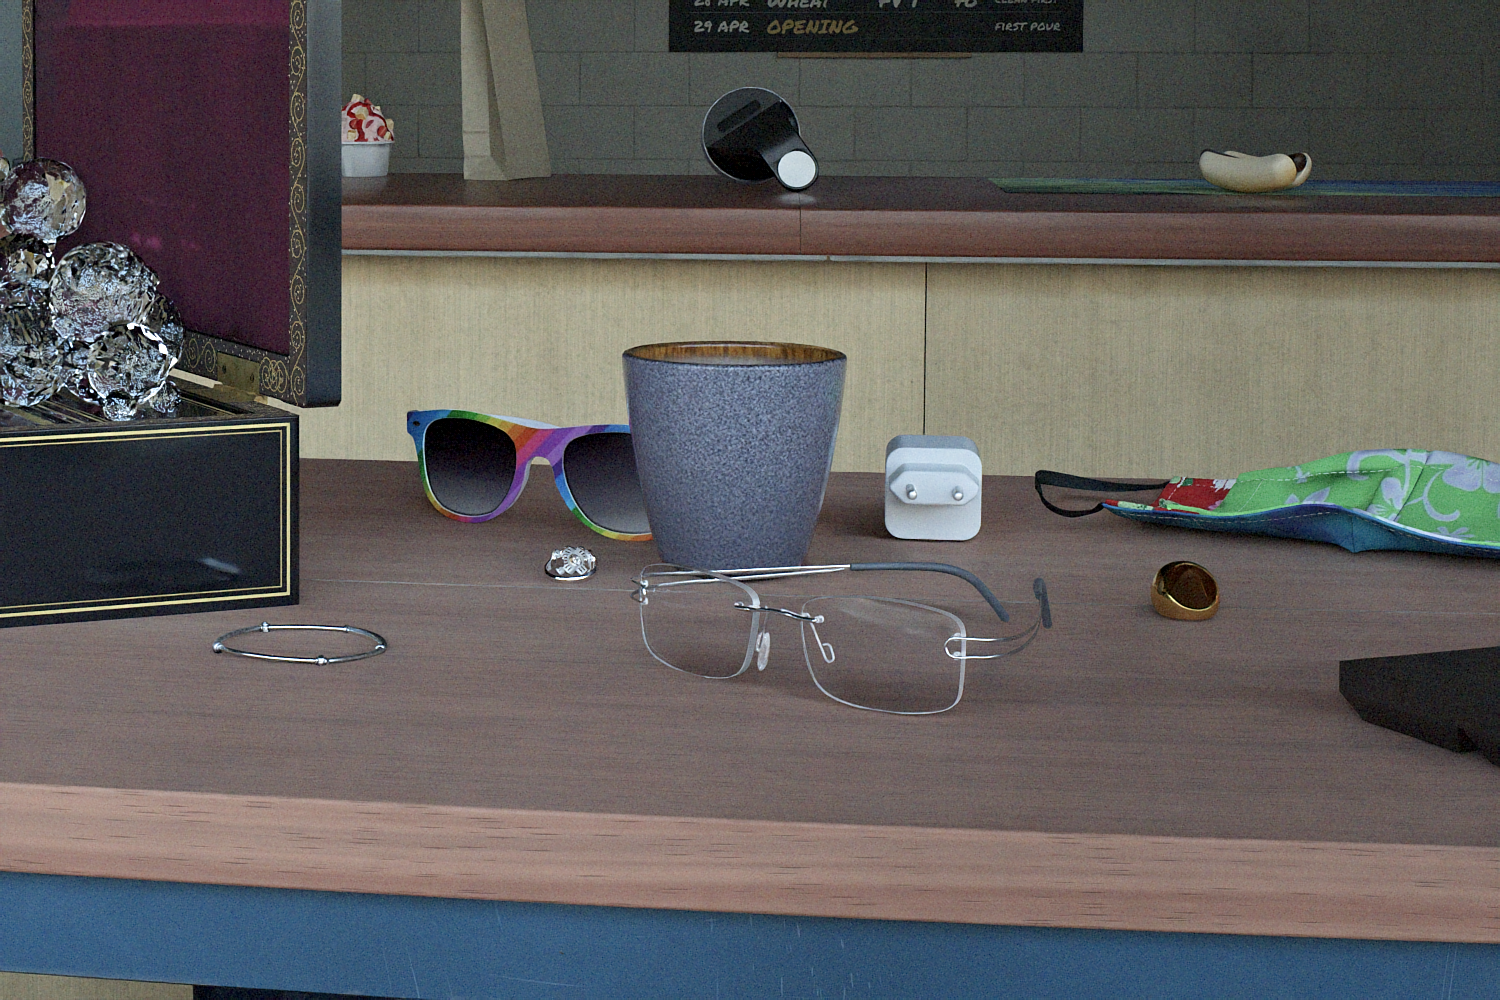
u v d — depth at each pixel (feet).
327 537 3.832
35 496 3.251
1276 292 10.009
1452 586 3.408
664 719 2.793
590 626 3.241
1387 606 3.295
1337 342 9.973
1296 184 10.617
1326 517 3.601
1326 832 2.355
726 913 2.461
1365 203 10.126
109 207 4.014
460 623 3.262
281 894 2.544
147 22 3.854
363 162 12.288
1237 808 2.436
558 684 2.949
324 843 2.507
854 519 3.947
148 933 2.572
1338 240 9.616
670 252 10.101
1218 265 9.823
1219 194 10.743
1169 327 10.094
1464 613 3.247
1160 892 2.357
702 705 2.850
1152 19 33.587
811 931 2.446
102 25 4.024
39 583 3.257
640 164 34.948
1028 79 33.925
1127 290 10.118
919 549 3.710
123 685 2.954
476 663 3.052
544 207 10.186
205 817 2.528
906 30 34.140
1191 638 3.137
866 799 2.488
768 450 3.421
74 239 4.158
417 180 11.998
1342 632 3.154
